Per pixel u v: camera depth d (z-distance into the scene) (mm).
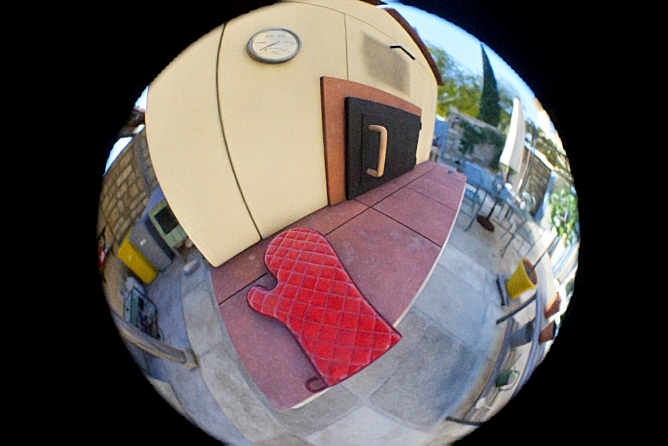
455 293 1029
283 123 212
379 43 154
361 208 404
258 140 202
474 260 1264
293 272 230
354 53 166
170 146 90
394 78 283
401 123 390
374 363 726
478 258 1270
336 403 506
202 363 525
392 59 219
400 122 384
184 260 1295
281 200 305
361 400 518
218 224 224
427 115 550
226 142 165
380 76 254
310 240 282
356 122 285
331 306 189
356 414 426
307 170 311
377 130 302
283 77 148
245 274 255
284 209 323
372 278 249
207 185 176
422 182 551
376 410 438
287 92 175
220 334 794
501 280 912
